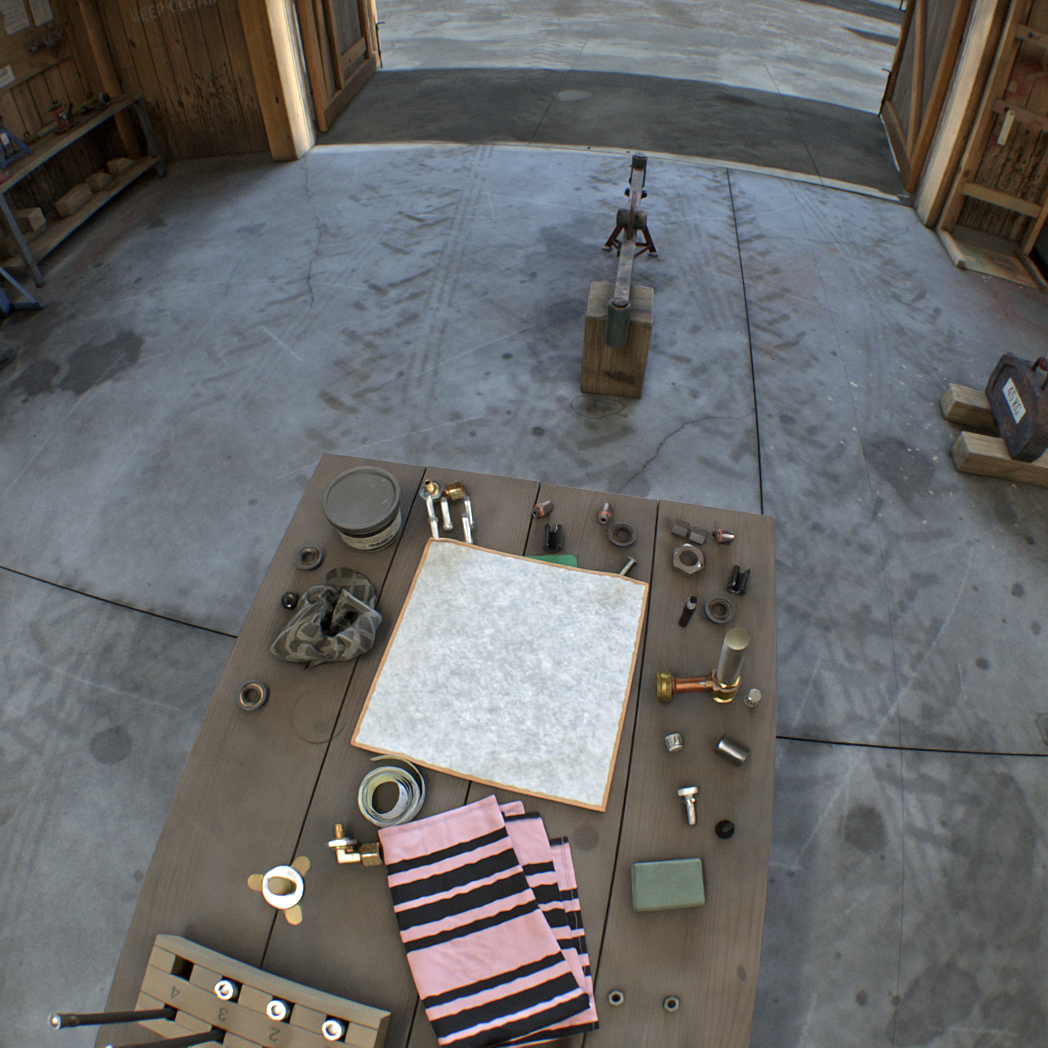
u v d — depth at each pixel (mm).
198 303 2492
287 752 604
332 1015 419
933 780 1276
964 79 2312
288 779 587
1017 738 1311
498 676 650
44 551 1723
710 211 2873
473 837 549
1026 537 1688
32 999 955
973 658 1459
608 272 2510
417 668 657
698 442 1933
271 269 2618
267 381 2150
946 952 1027
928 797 1253
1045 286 2572
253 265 2653
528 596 707
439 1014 445
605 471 1867
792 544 1700
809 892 1155
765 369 2143
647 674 653
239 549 1722
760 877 521
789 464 1876
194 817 558
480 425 1988
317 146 3544
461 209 2879
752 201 2965
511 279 2484
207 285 2577
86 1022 297
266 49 2843
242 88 3210
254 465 1911
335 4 3532
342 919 506
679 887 508
